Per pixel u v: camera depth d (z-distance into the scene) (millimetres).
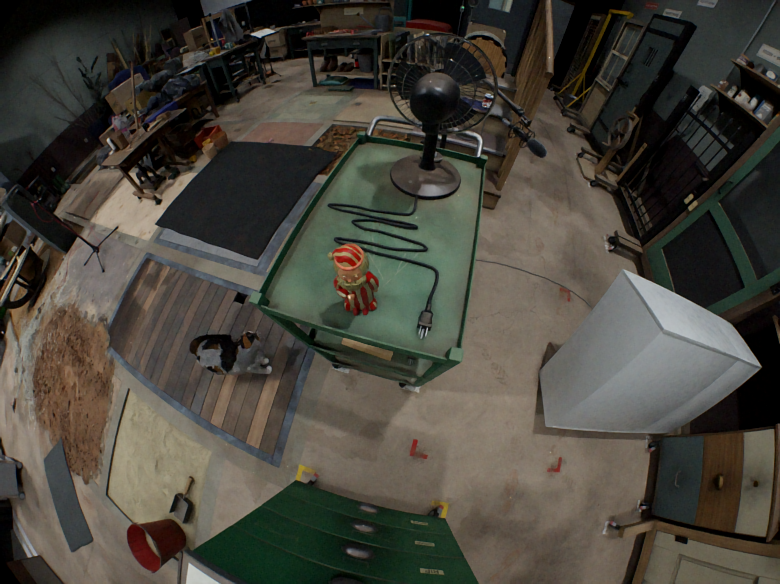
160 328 1178
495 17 2872
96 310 1124
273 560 326
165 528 582
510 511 946
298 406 1120
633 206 1807
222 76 2413
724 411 806
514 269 1589
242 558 286
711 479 527
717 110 888
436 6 2866
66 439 598
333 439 1069
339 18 2134
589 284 1602
